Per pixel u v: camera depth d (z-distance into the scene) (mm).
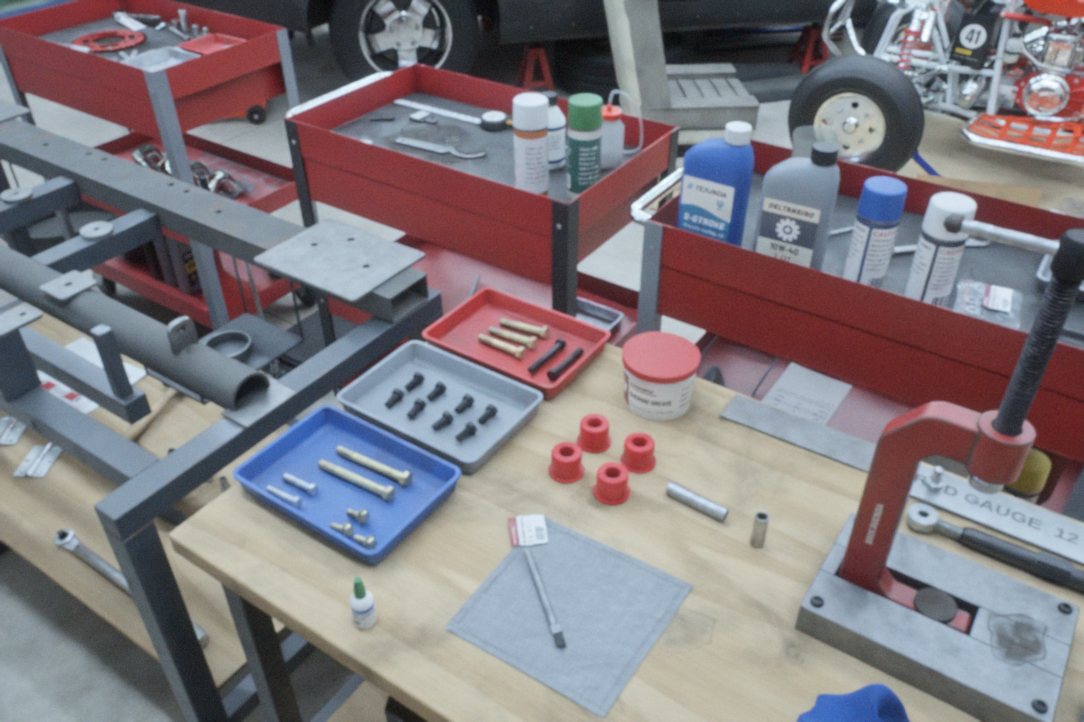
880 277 1430
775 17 4274
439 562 1149
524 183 1726
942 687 977
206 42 2514
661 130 1911
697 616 1081
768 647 1045
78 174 1945
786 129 4172
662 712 979
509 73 4793
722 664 1027
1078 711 979
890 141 3419
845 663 1028
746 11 4210
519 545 1169
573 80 4434
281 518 1211
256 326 1790
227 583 1152
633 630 1063
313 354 2602
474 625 1069
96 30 2656
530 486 1258
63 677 1858
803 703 988
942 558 1094
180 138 2288
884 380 1450
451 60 4092
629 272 3148
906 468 950
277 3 3749
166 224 1839
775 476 1273
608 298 2235
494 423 1362
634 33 3552
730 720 971
